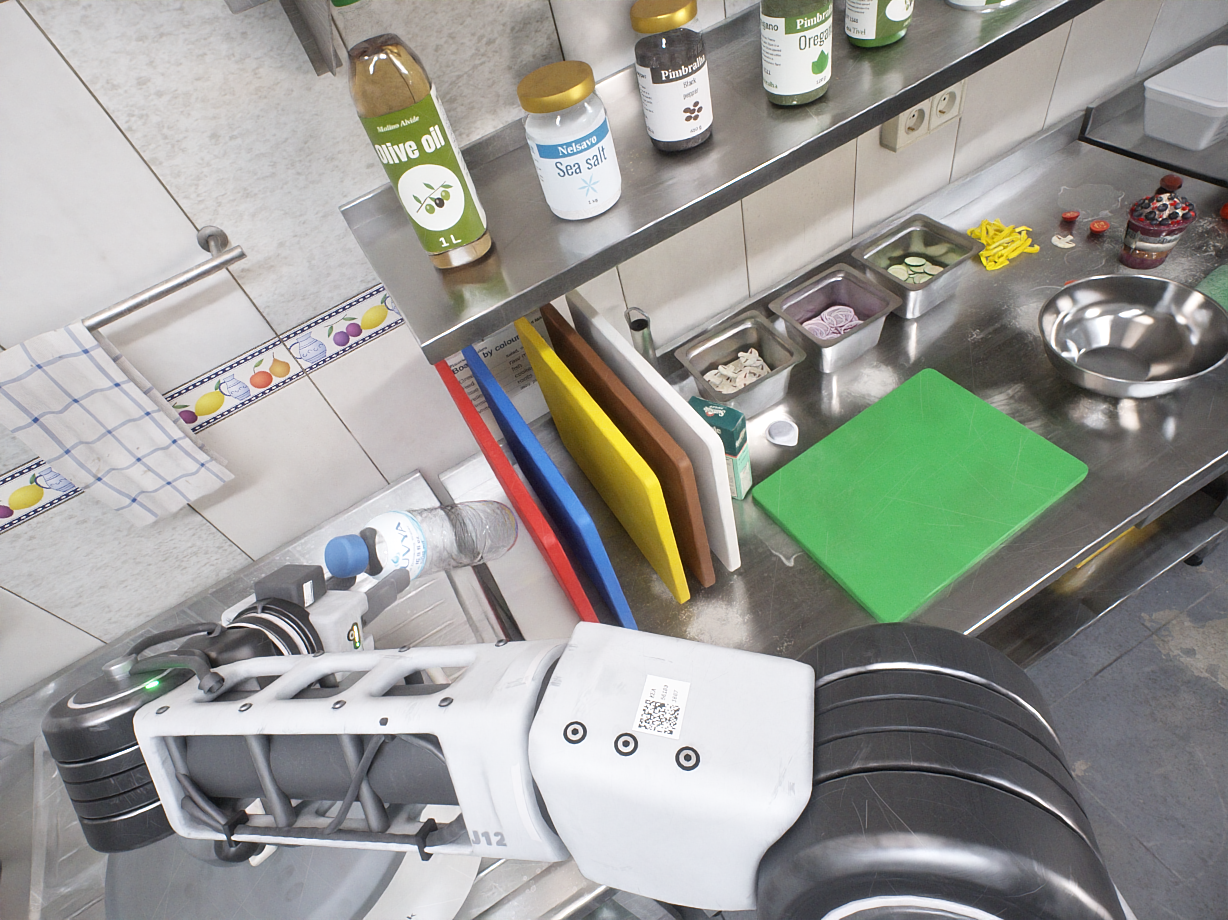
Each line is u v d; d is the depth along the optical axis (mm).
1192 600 1731
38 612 1057
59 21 686
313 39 782
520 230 825
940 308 1313
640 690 257
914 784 207
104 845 348
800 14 780
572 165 751
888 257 1355
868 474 1103
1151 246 1216
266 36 764
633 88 987
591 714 247
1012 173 1495
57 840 1055
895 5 863
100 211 789
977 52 852
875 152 1306
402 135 683
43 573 1022
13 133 718
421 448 1217
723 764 229
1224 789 1493
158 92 750
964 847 190
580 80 709
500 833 262
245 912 641
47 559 1012
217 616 1189
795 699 253
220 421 1010
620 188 814
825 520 1069
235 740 322
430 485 1280
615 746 236
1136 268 1259
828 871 203
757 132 844
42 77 703
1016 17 873
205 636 426
